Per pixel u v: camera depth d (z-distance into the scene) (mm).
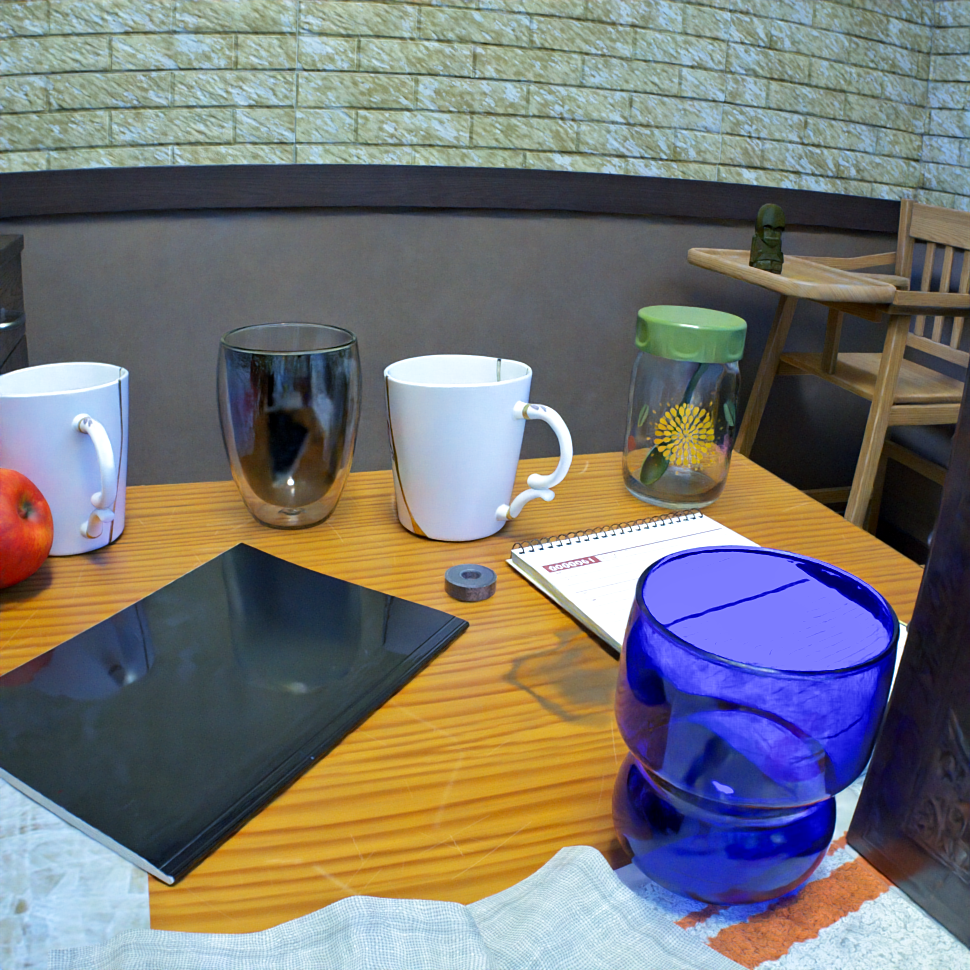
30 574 451
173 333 1653
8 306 1363
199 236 1608
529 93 1713
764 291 2033
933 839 268
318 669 401
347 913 254
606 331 1940
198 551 518
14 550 428
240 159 1584
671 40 1758
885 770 287
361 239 1708
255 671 396
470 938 255
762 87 1857
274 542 536
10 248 1350
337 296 1731
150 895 273
